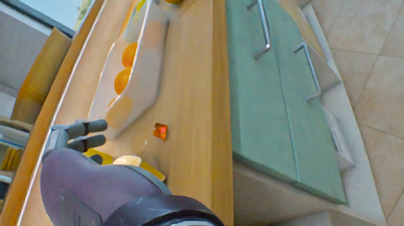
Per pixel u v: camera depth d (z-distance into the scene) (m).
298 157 0.431
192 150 0.300
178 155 0.319
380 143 0.926
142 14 0.662
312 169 0.451
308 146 0.478
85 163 0.145
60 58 0.781
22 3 2.404
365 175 0.833
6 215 0.493
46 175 0.150
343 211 0.527
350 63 1.168
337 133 0.899
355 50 1.169
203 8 0.446
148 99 0.471
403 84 0.932
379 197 0.854
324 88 1.093
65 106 0.766
